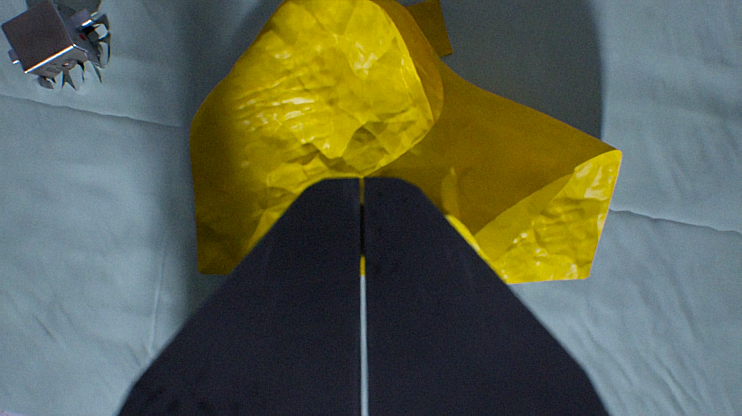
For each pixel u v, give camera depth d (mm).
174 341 57
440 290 66
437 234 80
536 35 305
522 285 320
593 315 320
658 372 321
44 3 289
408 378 52
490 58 308
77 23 302
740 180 307
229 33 315
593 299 319
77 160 328
